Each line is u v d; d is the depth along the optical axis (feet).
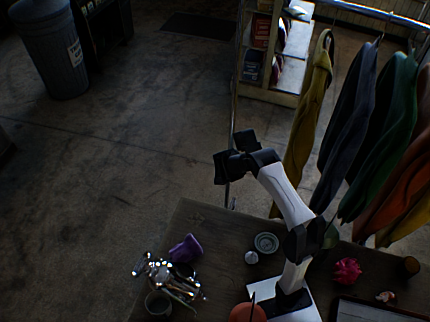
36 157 7.940
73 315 5.931
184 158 8.171
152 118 8.900
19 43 10.941
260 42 8.098
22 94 9.293
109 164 7.936
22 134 8.360
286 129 8.991
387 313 3.597
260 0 7.080
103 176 7.727
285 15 7.272
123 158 8.063
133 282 6.390
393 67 3.516
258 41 8.070
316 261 3.757
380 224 4.134
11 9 7.013
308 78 3.991
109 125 8.676
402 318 3.572
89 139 8.360
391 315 3.586
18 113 8.815
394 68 3.492
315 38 12.085
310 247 2.643
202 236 4.152
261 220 4.334
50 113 8.856
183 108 9.192
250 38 8.467
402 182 3.443
